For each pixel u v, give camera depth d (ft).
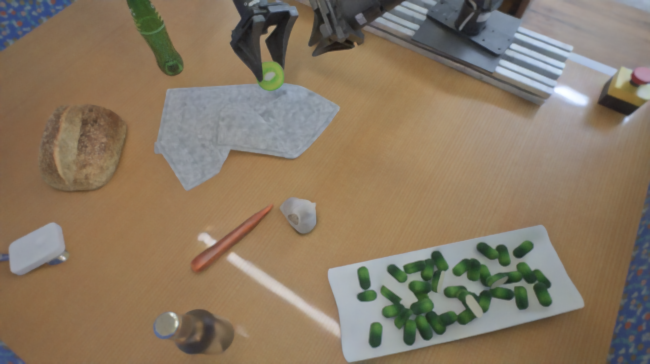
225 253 1.995
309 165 2.262
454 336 1.758
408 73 2.630
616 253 2.002
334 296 1.796
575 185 2.201
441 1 2.728
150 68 2.645
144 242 2.023
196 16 2.914
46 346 1.772
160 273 1.942
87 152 2.060
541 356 1.758
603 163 2.275
